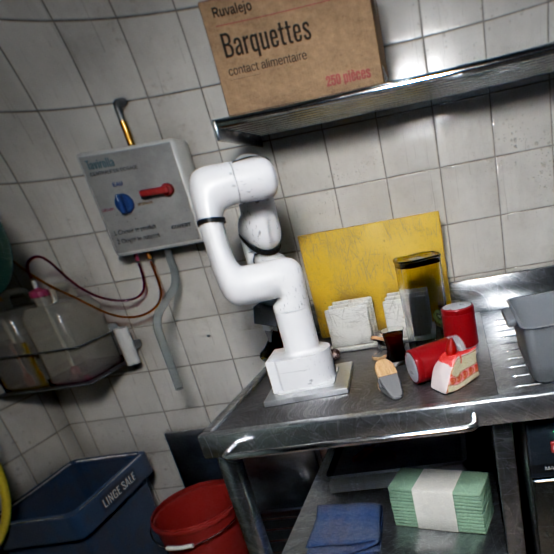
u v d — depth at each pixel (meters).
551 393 0.939
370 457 1.540
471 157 1.435
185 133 1.474
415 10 1.320
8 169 1.560
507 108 1.383
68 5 1.399
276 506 1.932
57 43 1.430
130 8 1.382
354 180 1.483
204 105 1.442
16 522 1.492
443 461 1.445
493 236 1.509
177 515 1.680
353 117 1.421
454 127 1.410
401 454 1.524
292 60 1.142
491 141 1.416
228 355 1.727
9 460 1.649
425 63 1.360
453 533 1.217
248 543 1.172
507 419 0.966
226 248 1.053
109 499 1.600
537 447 1.028
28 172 1.557
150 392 1.807
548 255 1.517
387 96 1.174
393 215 1.510
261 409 1.139
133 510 1.736
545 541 1.112
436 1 1.310
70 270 1.660
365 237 1.441
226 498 1.726
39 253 1.647
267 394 1.223
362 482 1.453
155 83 1.434
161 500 1.984
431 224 1.413
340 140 1.446
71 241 1.623
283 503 1.924
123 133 1.437
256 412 1.127
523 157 1.424
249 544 1.173
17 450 1.677
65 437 1.860
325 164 1.473
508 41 1.327
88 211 1.583
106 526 1.608
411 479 1.255
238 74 1.159
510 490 1.061
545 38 1.320
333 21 1.113
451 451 1.489
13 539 1.504
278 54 1.140
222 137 1.207
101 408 1.848
